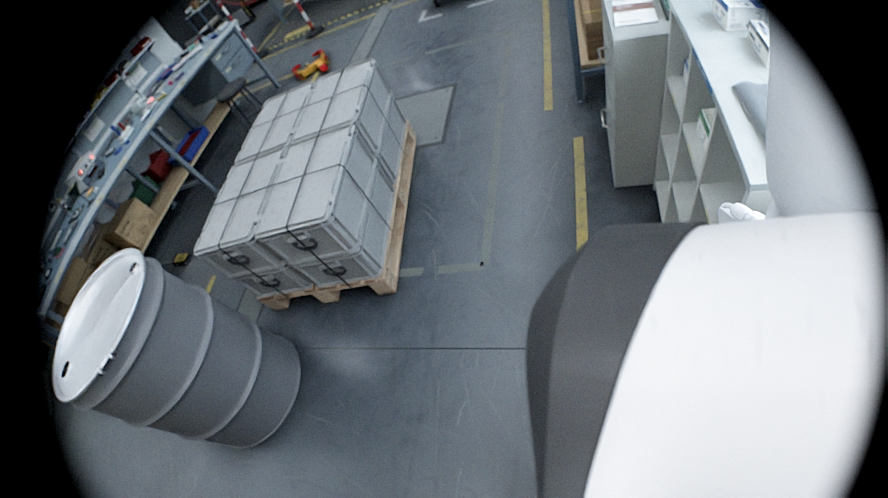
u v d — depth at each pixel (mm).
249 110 3680
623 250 109
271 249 1609
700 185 970
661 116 1380
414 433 1524
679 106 1117
